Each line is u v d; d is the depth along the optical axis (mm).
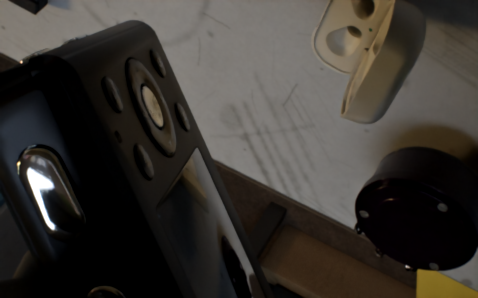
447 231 298
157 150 143
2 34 424
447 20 286
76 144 119
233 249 166
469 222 292
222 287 148
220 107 376
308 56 330
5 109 118
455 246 301
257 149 382
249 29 336
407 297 1590
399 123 328
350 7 253
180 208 142
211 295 140
